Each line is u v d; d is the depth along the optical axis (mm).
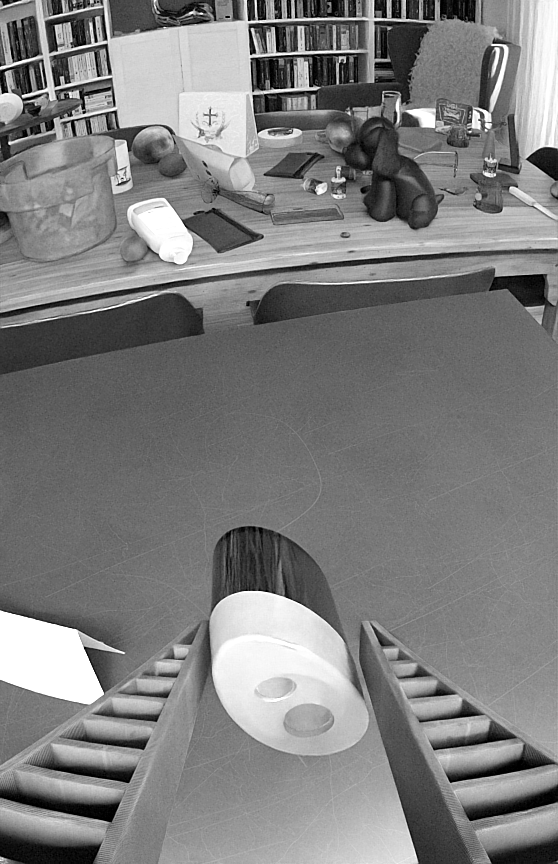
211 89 3110
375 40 3111
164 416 684
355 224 1235
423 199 1182
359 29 3163
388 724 97
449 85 2869
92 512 580
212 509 581
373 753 391
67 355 1022
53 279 1124
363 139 1124
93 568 529
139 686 100
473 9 3018
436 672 104
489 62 2433
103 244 1226
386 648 121
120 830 50
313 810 357
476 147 1693
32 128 3094
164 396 710
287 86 3241
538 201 1359
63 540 553
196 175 1468
